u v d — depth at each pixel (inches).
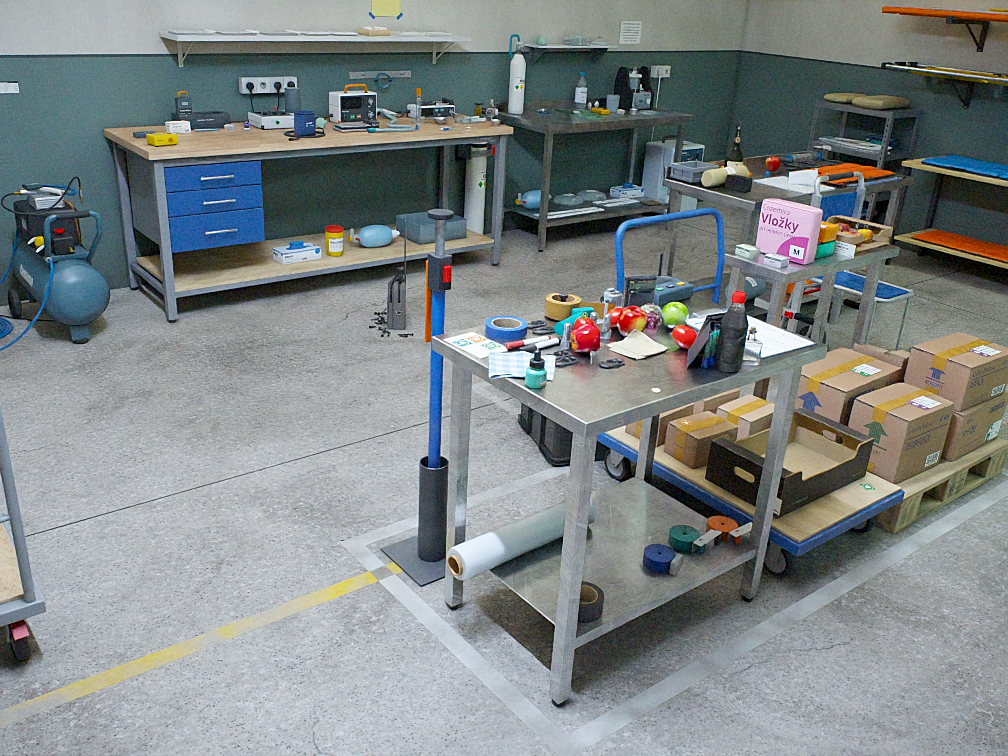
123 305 194.57
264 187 216.76
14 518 89.36
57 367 164.24
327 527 122.41
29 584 92.65
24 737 87.33
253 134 193.44
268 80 206.40
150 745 87.25
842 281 171.61
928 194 262.87
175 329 183.76
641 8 269.30
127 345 175.04
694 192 184.14
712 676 100.05
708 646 104.53
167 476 132.13
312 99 216.48
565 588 88.73
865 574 119.05
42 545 115.37
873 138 266.04
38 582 108.64
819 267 138.93
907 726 94.76
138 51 189.53
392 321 189.37
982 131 247.66
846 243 144.38
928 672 102.49
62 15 178.86
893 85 264.29
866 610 112.17
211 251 209.48
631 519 113.24
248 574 112.19
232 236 188.55
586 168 278.00
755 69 299.27
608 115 254.61
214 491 129.11
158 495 127.39
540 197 257.14
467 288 217.09
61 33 179.82
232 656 98.92
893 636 107.91
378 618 105.95
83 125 188.00
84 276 168.20
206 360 170.56
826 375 136.09
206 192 182.01
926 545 126.14
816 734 93.07
